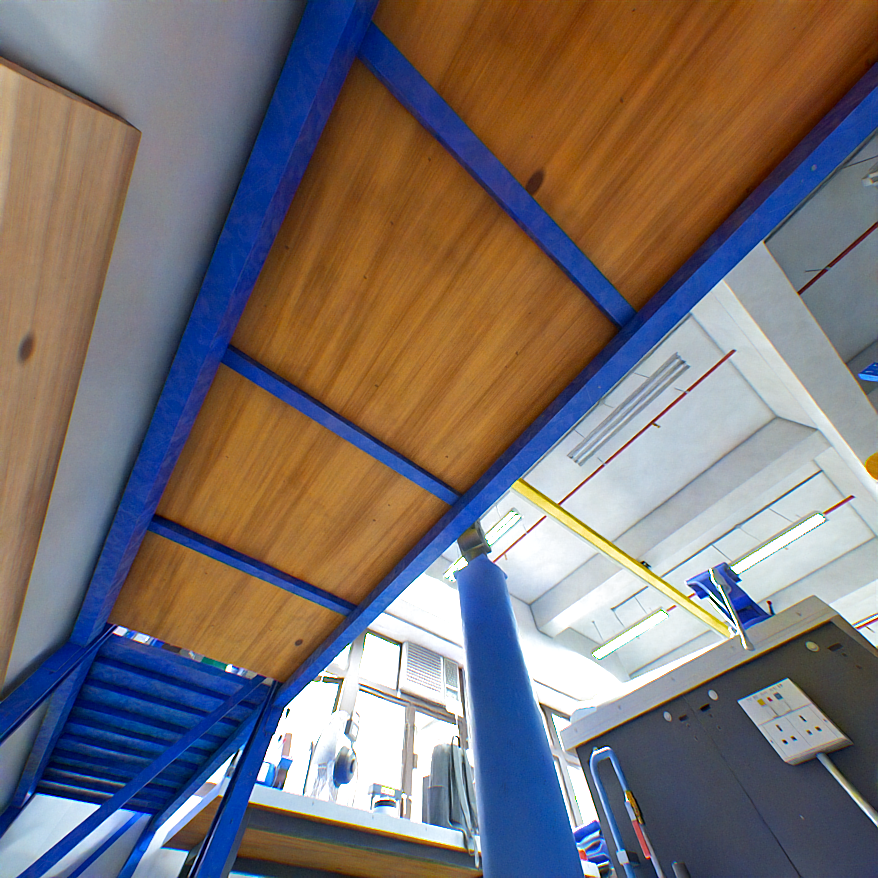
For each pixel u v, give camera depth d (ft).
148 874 4.255
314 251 1.412
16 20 0.559
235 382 1.674
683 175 1.313
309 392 1.707
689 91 1.199
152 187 0.942
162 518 2.062
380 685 8.448
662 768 2.833
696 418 9.555
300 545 2.207
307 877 4.882
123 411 1.431
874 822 1.905
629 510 11.127
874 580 11.373
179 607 2.478
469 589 2.057
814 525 9.935
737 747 2.549
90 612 2.192
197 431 1.799
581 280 1.425
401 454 1.891
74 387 1.074
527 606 13.161
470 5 1.091
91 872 4.025
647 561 10.693
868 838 1.931
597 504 10.979
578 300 1.523
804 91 1.205
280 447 1.855
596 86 1.188
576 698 11.808
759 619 2.930
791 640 2.634
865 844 1.928
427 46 1.133
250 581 2.361
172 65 0.802
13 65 0.489
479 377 1.687
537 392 1.731
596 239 1.411
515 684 1.502
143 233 1.005
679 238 1.415
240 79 0.979
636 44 1.140
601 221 1.381
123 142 0.756
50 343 0.844
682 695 3.000
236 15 0.862
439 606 9.813
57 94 0.549
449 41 1.128
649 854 2.465
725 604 3.072
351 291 1.487
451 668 10.083
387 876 5.298
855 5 1.107
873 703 2.169
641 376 8.929
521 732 1.328
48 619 1.994
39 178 0.590
